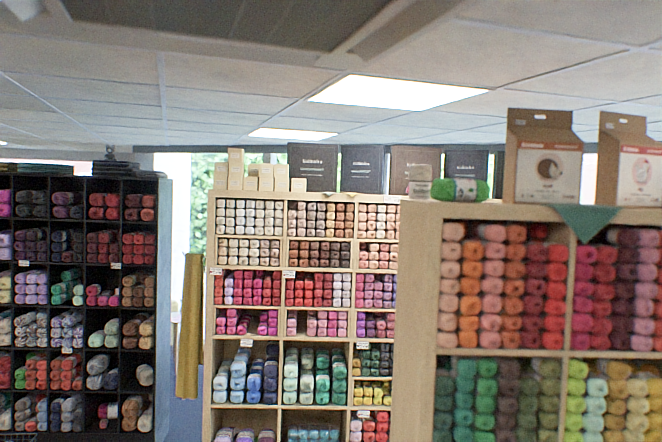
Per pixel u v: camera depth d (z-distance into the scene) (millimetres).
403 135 3789
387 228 2522
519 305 1287
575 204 1284
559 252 1282
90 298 3299
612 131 1470
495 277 1291
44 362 3307
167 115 3140
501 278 1325
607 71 1652
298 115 2930
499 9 1133
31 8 1094
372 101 2324
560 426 1321
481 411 1301
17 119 3635
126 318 3423
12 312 3279
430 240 1272
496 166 2662
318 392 2560
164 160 6335
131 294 3321
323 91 2125
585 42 1334
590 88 1919
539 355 1306
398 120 2987
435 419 1299
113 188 3607
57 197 3250
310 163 2607
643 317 1318
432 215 1268
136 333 3360
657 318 1323
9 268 3605
